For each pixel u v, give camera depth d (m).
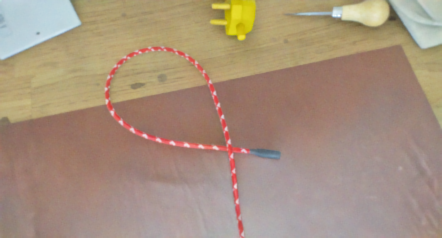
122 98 0.418
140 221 0.365
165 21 0.458
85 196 0.375
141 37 0.449
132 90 0.422
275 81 0.424
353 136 0.399
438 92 0.419
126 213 0.368
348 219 0.366
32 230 0.363
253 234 0.360
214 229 0.362
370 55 0.437
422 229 0.362
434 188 0.377
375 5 0.425
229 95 0.418
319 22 0.456
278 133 0.400
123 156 0.391
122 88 0.423
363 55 0.437
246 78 0.426
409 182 0.380
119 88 0.423
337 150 0.393
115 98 0.418
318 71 0.429
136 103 0.414
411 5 0.444
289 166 0.386
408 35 0.448
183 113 0.409
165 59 0.437
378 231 0.362
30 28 0.448
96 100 0.417
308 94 0.418
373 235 0.360
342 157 0.390
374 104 0.413
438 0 0.439
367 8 0.429
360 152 0.392
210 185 0.379
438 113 0.410
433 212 0.368
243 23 0.421
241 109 0.411
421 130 0.401
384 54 0.437
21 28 0.449
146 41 0.447
